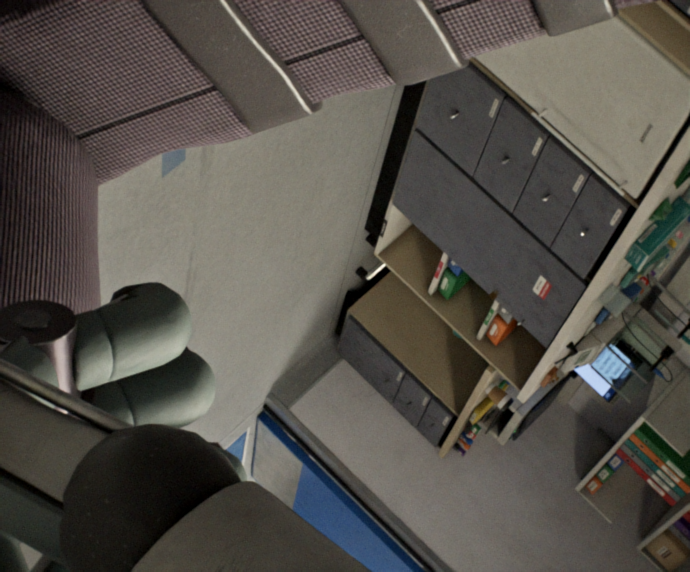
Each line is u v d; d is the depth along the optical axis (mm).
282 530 146
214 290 4424
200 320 4539
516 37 286
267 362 5647
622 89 3487
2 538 171
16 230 260
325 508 6386
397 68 289
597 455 6085
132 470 148
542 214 4147
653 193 3649
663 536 5697
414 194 4667
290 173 4169
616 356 4945
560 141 3886
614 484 6032
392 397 6000
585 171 3833
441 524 5921
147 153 311
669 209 3785
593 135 3711
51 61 281
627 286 4523
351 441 6031
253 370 5565
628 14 3304
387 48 283
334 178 4544
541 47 3628
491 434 6053
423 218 4730
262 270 4670
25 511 153
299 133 3975
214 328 4727
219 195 3840
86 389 234
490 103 3968
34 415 159
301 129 3963
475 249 4599
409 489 5971
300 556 143
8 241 258
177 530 144
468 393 5692
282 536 145
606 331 4977
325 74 292
